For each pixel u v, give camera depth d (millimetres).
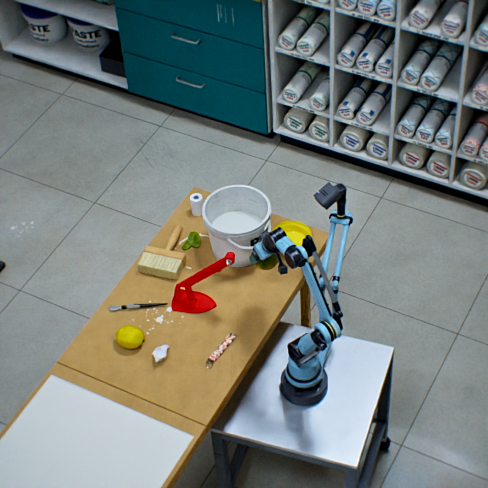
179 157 5451
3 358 4663
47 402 3523
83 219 5195
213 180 5328
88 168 5432
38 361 4642
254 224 3893
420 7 4537
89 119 5682
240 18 4964
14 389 4551
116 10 5318
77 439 3422
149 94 5620
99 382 3565
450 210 5111
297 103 5219
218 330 3684
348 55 4851
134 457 3368
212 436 3686
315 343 3355
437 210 5115
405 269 4881
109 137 5579
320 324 3341
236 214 3930
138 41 5391
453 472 4183
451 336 4618
